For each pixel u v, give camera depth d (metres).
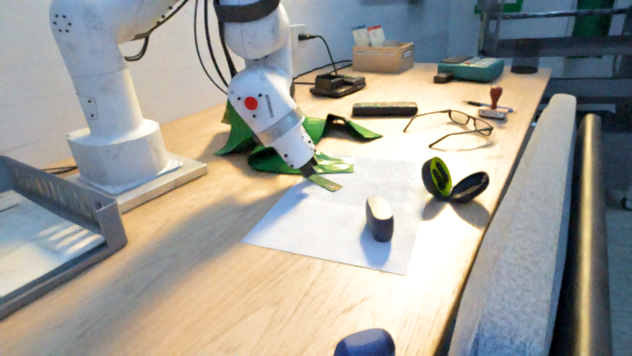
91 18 0.513
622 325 1.204
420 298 0.375
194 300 0.391
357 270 0.417
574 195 0.300
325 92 1.089
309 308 0.372
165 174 0.634
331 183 0.601
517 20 2.632
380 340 0.269
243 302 0.384
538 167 0.273
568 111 0.382
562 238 0.227
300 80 1.317
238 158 0.723
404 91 1.097
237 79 0.528
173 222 0.530
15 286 0.410
